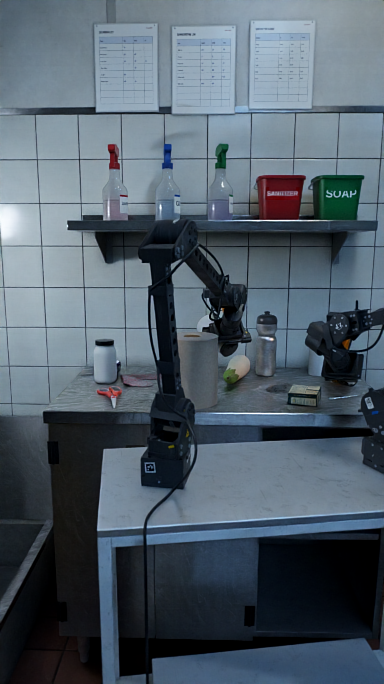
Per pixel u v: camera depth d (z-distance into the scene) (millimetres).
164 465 1118
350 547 1853
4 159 1864
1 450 2073
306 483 1148
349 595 1786
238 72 1780
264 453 1315
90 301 1952
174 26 1753
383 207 1852
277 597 1776
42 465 2080
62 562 1567
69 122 1829
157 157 1843
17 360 2006
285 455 1303
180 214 1879
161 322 1076
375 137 1807
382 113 1791
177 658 1407
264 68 1769
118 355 1989
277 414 1429
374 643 1791
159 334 1089
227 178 1850
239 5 1739
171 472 1118
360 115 1795
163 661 1396
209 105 1798
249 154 1831
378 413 1202
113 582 1395
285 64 1765
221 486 1133
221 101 1794
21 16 1766
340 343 1272
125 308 1954
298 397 1493
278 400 1549
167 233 1071
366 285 1908
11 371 2015
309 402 1484
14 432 2056
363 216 1860
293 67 1766
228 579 1561
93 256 1919
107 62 1781
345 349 1262
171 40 1762
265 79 1776
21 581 1730
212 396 1482
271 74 1772
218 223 1644
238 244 1894
